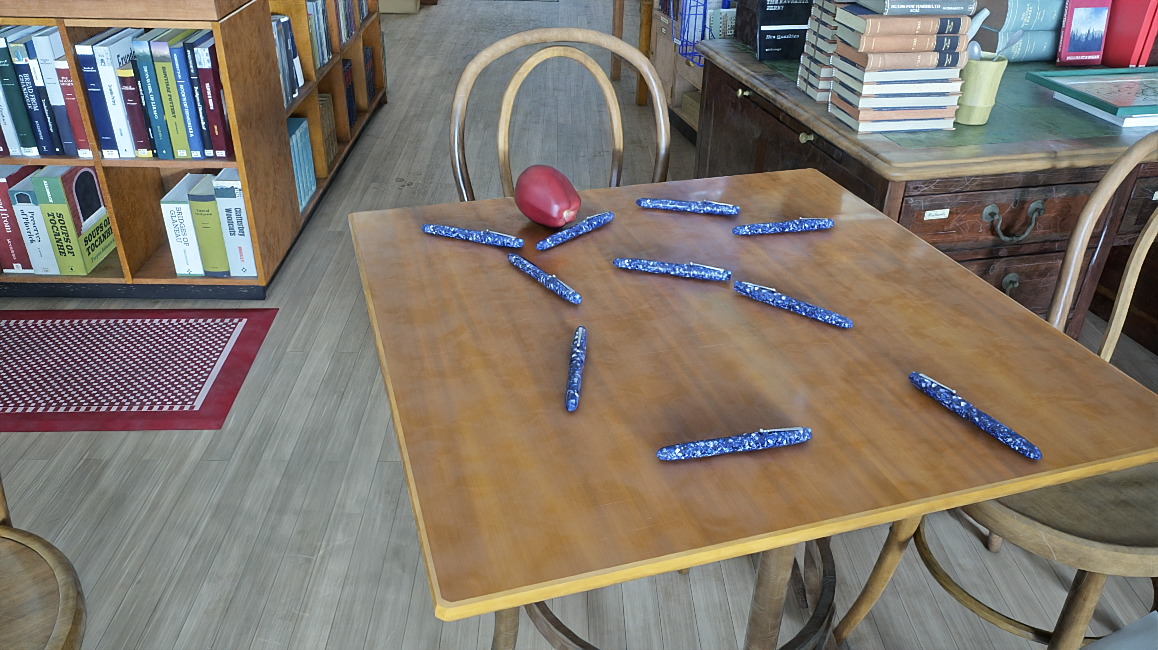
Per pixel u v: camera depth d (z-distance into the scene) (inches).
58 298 98.86
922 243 47.16
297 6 112.03
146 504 70.48
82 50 84.90
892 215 57.08
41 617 38.35
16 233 94.87
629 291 41.72
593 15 239.94
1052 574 66.20
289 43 107.56
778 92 68.18
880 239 47.48
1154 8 72.74
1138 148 51.13
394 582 64.03
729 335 38.43
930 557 52.70
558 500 29.05
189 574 64.24
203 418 79.94
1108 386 35.65
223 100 89.47
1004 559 67.43
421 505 28.69
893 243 47.08
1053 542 44.08
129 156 90.59
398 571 64.96
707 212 49.71
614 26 177.33
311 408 82.10
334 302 99.53
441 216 48.78
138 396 82.64
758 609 37.85
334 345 91.68
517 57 198.08
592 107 166.43
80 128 88.82
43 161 89.82
